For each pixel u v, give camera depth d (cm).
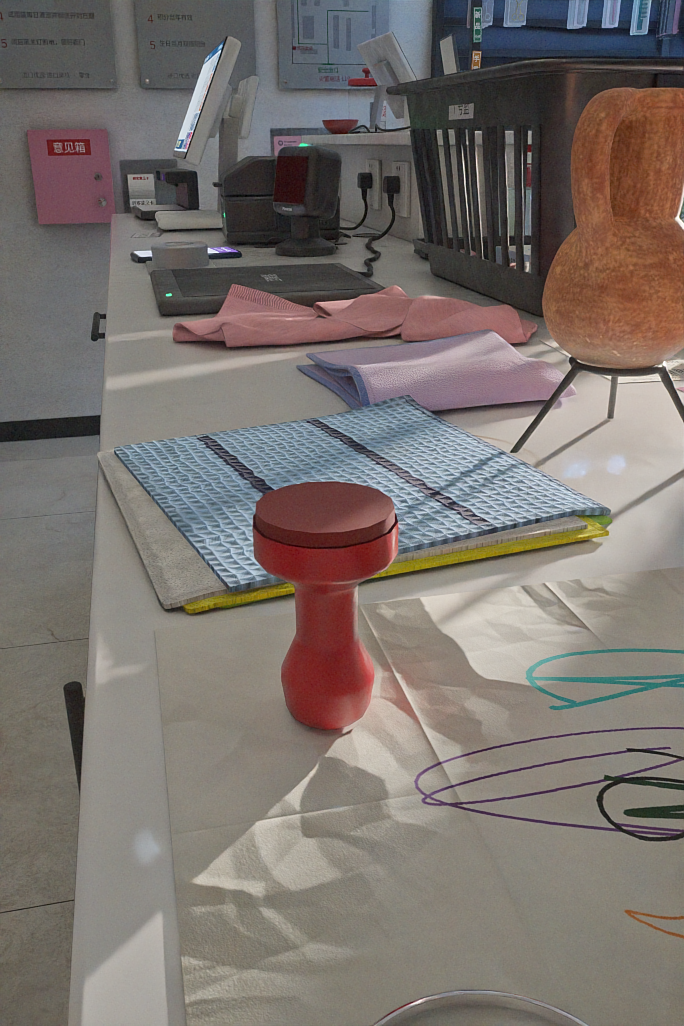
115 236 164.7
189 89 314.7
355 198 183.6
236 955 19.0
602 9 333.8
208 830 22.5
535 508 39.7
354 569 23.1
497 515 39.1
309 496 24.9
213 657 30.0
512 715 26.8
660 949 19.1
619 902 20.2
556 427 53.7
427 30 324.9
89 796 23.8
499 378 57.9
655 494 43.5
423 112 103.5
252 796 23.6
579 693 27.8
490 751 25.3
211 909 20.2
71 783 161.3
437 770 24.5
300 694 25.3
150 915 20.1
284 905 20.2
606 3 314.9
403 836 22.2
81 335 337.6
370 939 19.4
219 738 25.9
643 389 61.5
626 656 29.8
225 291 92.6
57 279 328.3
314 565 22.8
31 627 213.4
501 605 33.1
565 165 77.8
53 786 160.6
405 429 50.6
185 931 19.6
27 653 202.5
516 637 31.0
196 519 38.9
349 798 23.5
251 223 147.3
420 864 21.3
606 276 44.1
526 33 331.0
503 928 19.6
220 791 23.8
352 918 19.9
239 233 147.6
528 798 23.4
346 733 26.1
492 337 68.9
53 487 299.9
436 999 17.5
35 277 326.4
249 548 36.1
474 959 18.9
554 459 48.3
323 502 24.5
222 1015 17.7
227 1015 17.7
